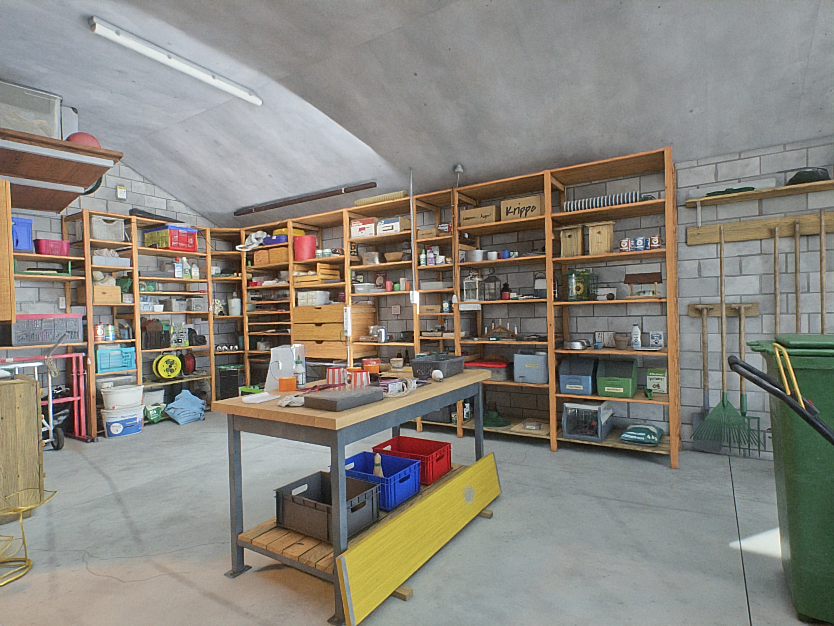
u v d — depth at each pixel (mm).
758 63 2797
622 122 3382
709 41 2734
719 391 3526
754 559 2085
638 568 2031
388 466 2586
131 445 4234
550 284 3671
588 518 2516
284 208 5518
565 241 3678
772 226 3310
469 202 4380
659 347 3466
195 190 5560
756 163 3369
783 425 1666
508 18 2844
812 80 2830
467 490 2489
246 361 5732
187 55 3315
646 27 2730
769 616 1710
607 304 3936
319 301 5129
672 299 3219
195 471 3464
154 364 5271
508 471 3268
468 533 2381
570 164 3878
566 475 3162
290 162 4650
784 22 2565
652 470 3219
